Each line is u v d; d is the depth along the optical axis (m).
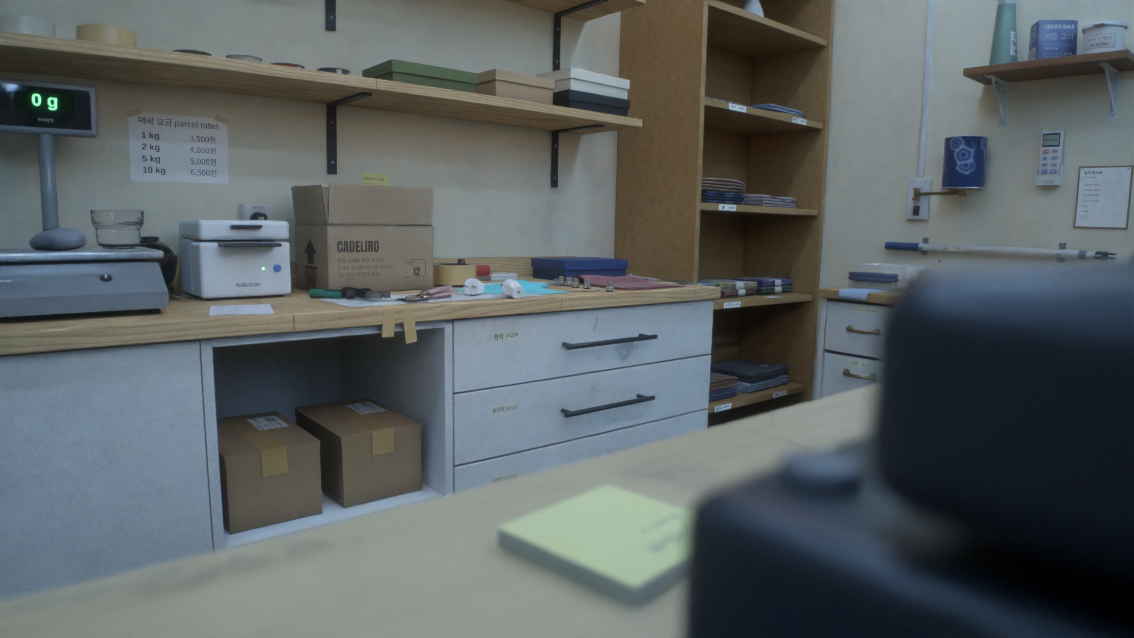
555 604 0.263
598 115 2.004
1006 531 0.091
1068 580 0.098
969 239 2.263
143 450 1.107
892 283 2.207
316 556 0.295
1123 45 1.887
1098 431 0.080
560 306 1.604
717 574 0.127
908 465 0.099
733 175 2.816
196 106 1.589
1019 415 0.087
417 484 1.515
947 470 0.095
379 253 1.613
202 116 1.600
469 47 2.021
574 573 0.279
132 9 1.480
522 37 2.131
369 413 1.563
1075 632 0.086
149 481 1.118
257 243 1.383
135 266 1.193
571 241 2.351
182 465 1.148
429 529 0.325
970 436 0.092
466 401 1.493
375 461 1.444
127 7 1.473
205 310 1.243
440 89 1.681
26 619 0.236
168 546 1.147
